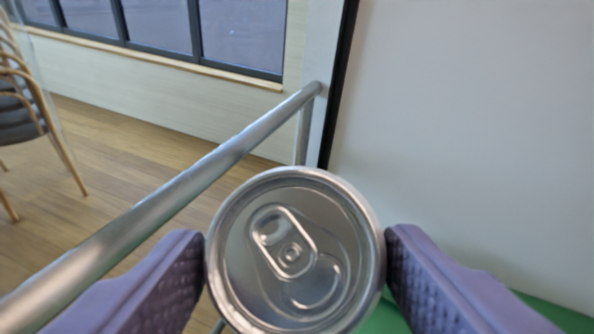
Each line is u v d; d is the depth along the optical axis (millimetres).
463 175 482
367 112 493
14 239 1454
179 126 2560
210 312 1242
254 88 2060
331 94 482
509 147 433
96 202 1732
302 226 92
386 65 443
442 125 455
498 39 374
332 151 560
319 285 87
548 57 363
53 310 239
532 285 534
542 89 382
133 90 2555
